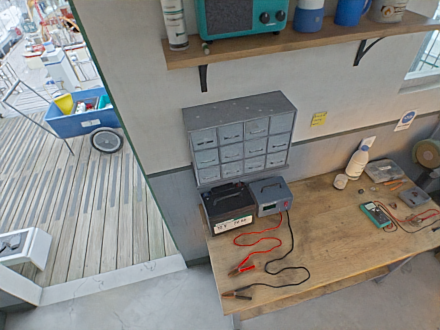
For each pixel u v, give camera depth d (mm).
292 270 1107
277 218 1305
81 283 1938
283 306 1530
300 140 1243
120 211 2423
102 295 1864
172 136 1021
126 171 2815
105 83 952
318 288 1592
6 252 1890
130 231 2256
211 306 1772
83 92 3058
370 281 1824
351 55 961
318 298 1766
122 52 744
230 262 1151
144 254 2088
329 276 1077
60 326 1722
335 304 1731
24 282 1748
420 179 1567
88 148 3161
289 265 1124
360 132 1320
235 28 653
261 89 969
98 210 2447
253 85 947
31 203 2571
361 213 1293
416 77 1206
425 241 1160
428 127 1457
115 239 2205
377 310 1684
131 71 792
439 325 1578
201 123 855
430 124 1440
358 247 1163
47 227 2333
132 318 1742
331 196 1384
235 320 1421
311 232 1235
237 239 1233
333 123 1216
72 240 2220
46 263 2072
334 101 1113
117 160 2958
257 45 655
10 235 2001
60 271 2017
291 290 1047
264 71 916
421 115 1353
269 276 1095
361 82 1073
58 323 1736
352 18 710
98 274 1984
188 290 1861
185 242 1685
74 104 2952
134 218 2355
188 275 1942
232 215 1157
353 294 1769
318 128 1214
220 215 1123
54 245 2191
